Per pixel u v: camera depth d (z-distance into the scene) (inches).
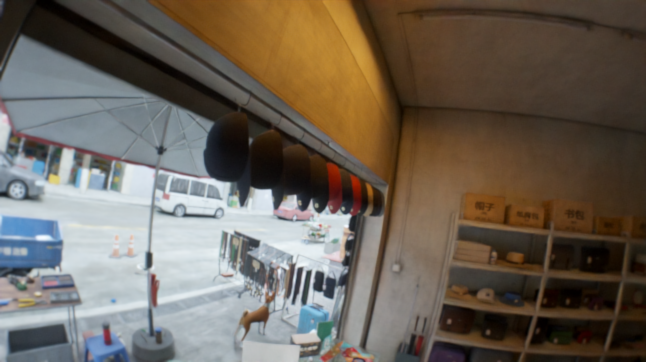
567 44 41.44
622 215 58.38
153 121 88.87
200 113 27.55
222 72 21.16
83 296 72.46
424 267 92.37
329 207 48.60
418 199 98.88
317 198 41.40
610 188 62.88
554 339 55.28
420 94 94.13
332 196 45.01
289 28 27.78
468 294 74.66
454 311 73.87
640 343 37.48
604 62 39.45
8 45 6.59
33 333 32.21
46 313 48.03
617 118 57.96
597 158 67.38
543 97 68.33
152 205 74.23
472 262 71.73
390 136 93.70
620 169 61.33
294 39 29.20
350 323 94.18
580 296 55.23
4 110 28.71
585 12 30.10
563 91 60.14
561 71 51.88
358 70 52.99
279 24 25.85
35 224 65.90
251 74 23.34
